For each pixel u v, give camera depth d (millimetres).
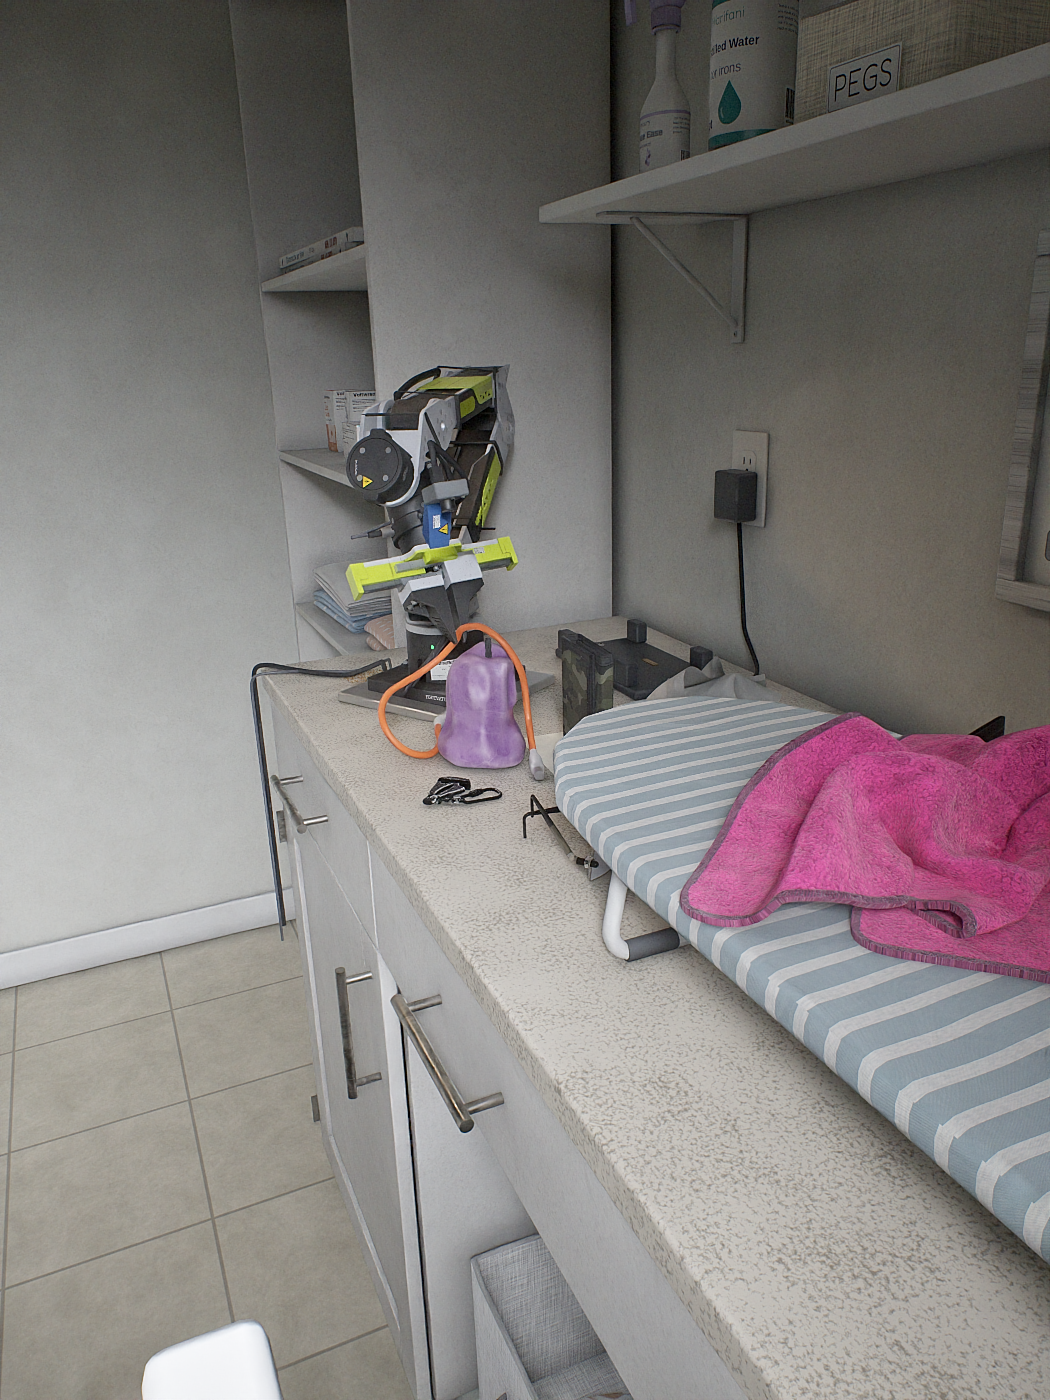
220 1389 156
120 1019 2145
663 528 1483
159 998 2211
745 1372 435
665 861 605
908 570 1058
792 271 1146
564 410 1509
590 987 677
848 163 874
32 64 1821
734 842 608
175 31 1893
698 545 1407
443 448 1112
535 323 1453
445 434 1115
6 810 2167
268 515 2212
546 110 1375
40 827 2206
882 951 505
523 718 1175
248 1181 1711
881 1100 427
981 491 957
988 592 969
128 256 1966
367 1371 1384
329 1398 1350
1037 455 883
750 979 505
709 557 1387
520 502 1523
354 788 1001
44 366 1962
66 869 2254
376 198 1320
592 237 1451
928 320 982
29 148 1854
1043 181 849
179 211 1979
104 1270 1552
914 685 1076
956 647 1015
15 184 1861
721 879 574
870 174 937
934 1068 426
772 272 1177
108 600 2130
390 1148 1124
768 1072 593
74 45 1838
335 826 1117
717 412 1318
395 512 1085
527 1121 670
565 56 1365
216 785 2338
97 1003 2201
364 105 1283
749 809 628
